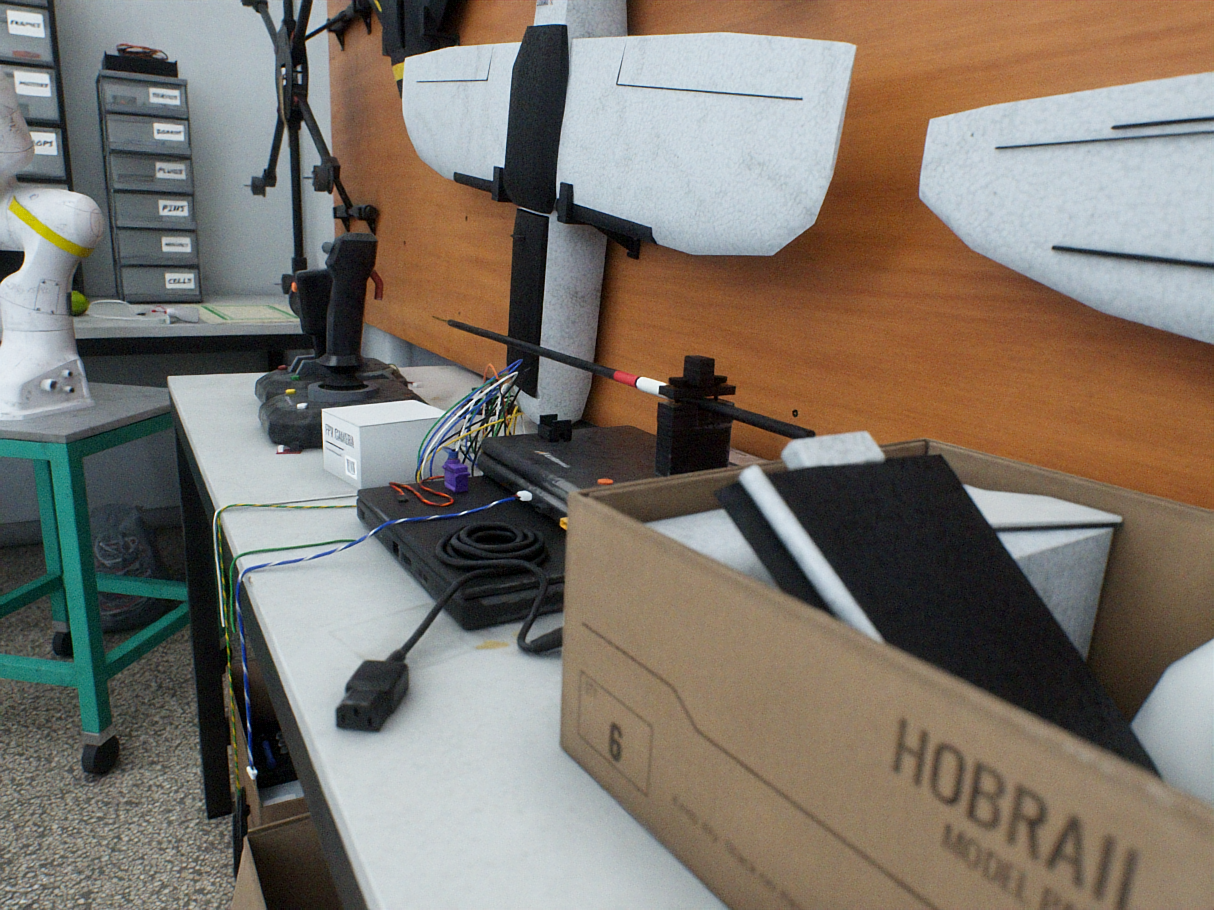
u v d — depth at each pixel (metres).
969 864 0.247
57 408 1.566
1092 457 0.554
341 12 1.956
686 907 0.343
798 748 0.299
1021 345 0.590
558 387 1.080
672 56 0.768
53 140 2.164
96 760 1.569
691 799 0.353
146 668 1.969
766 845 0.318
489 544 0.635
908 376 0.677
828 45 0.601
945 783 0.251
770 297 0.810
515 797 0.404
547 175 0.964
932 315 0.652
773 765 0.311
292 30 1.879
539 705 0.482
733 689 0.324
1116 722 0.353
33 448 1.442
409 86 1.371
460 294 1.519
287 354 2.893
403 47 1.466
